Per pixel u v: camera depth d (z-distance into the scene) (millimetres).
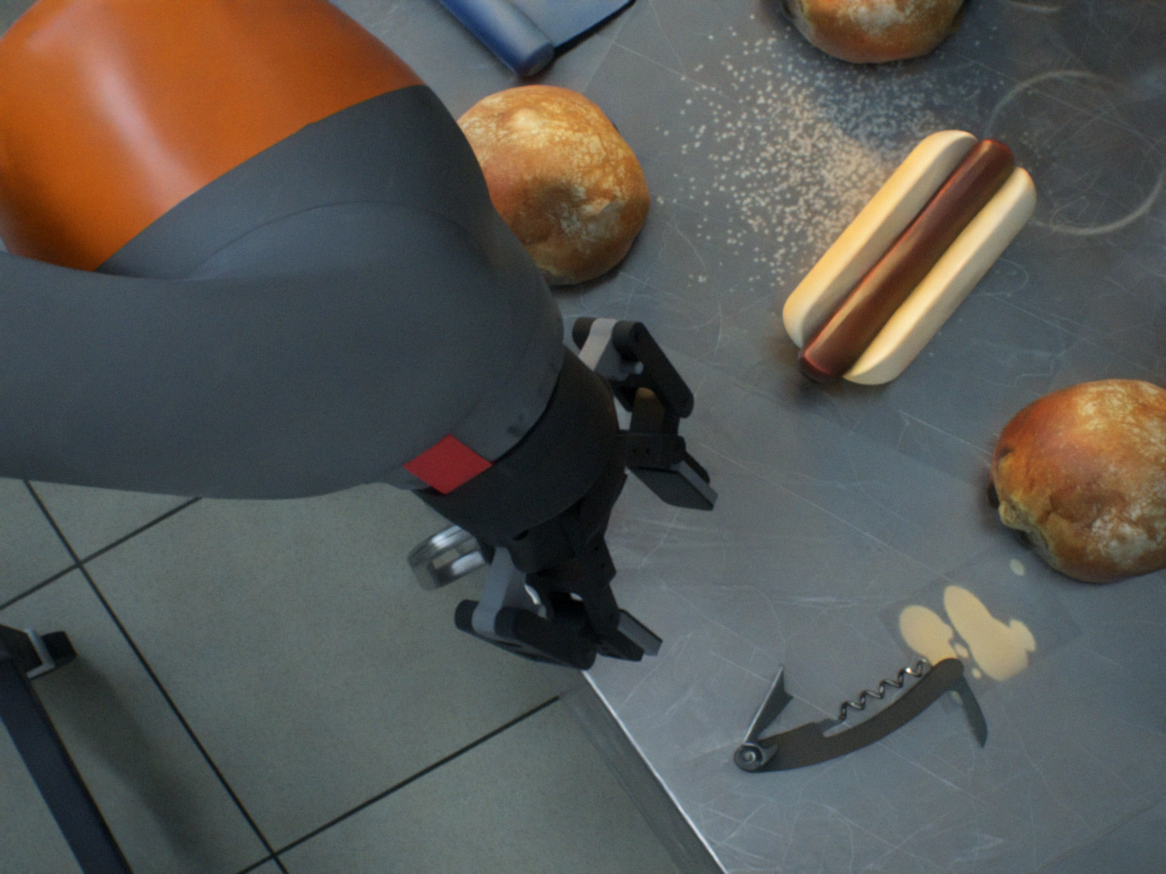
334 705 1946
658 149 1136
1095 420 1062
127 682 1944
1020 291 1129
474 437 750
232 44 645
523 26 1123
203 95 639
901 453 1113
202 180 636
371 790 1934
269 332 619
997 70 1148
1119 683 1096
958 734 1090
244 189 635
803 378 1118
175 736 1937
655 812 1506
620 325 876
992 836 1082
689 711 1089
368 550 1970
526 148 1070
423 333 644
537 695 1952
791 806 1082
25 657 1791
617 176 1081
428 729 1944
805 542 1104
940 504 1109
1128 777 1089
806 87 1144
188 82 640
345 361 633
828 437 1113
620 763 1520
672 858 1764
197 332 611
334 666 1952
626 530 1103
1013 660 1097
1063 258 1132
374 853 1925
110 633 1951
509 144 1072
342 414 644
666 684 1091
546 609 891
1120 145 1143
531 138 1072
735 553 1102
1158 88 1149
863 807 1083
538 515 816
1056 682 1096
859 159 1138
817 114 1142
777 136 1139
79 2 656
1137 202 1138
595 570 863
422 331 643
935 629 1098
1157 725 1093
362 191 643
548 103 1085
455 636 1959
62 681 1942
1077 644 1099
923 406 1117
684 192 1133
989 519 1109
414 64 1140
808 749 1077
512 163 1069
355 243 629
